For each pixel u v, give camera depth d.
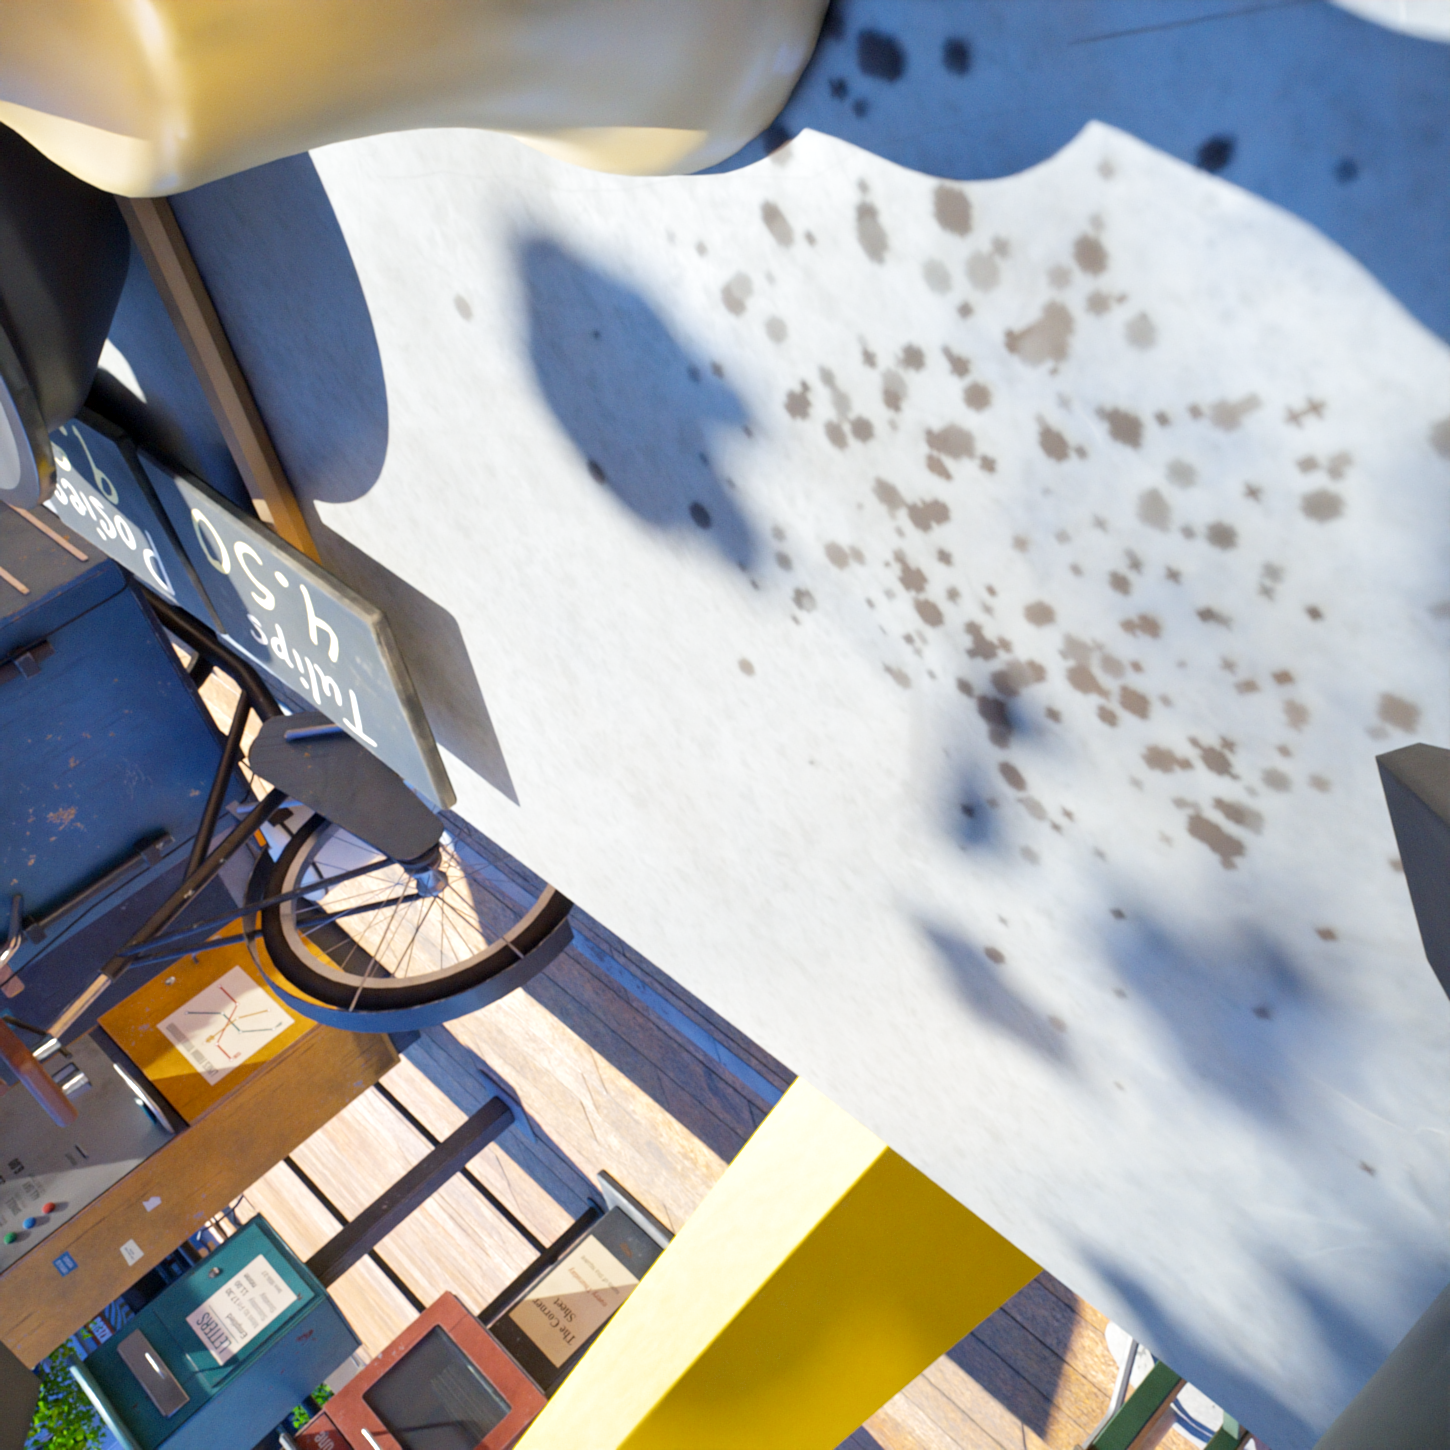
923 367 0.161
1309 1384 0.230
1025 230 0.141
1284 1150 0.199
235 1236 4.897
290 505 0.325
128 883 3.496
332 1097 5.463
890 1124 0.290
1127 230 0.133
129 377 0.363
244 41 0.124
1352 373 0.126
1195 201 0.127
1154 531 0.151
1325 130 0.116
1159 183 0.129
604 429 0.217
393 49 0.133
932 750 0.203
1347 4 0.110
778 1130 1.633
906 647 0.194
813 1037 0.294
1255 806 0.164
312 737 3.148
